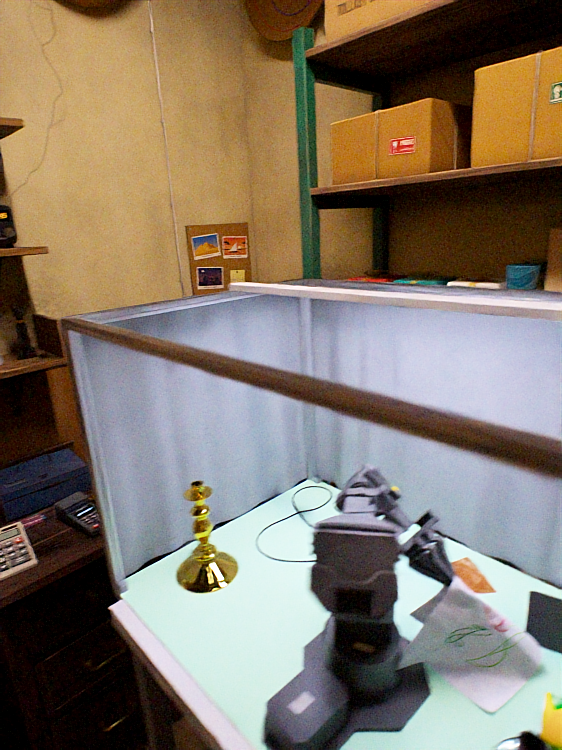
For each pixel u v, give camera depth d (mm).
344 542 533
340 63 1417
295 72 1390
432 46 1321
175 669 848
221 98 2046
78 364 903
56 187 1653
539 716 730
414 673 800
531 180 1382
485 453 325
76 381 906
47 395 1749
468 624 756
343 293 875
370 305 1152
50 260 1679
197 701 788
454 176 1145
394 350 1141
